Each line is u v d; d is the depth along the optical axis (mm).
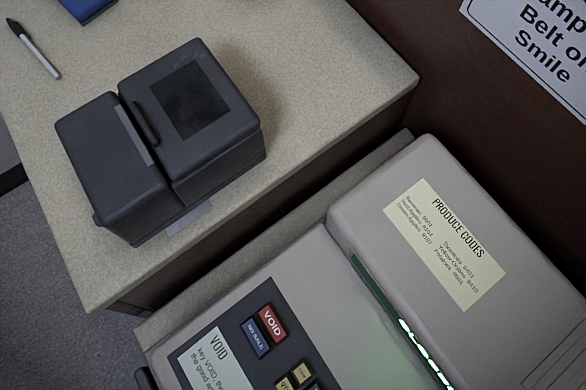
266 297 567
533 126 575
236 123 548
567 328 484
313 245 596
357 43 739
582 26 442
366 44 737
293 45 742
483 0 535
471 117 680
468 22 577
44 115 698
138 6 793
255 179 637
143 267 587
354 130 709
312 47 738
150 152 550
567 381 461
